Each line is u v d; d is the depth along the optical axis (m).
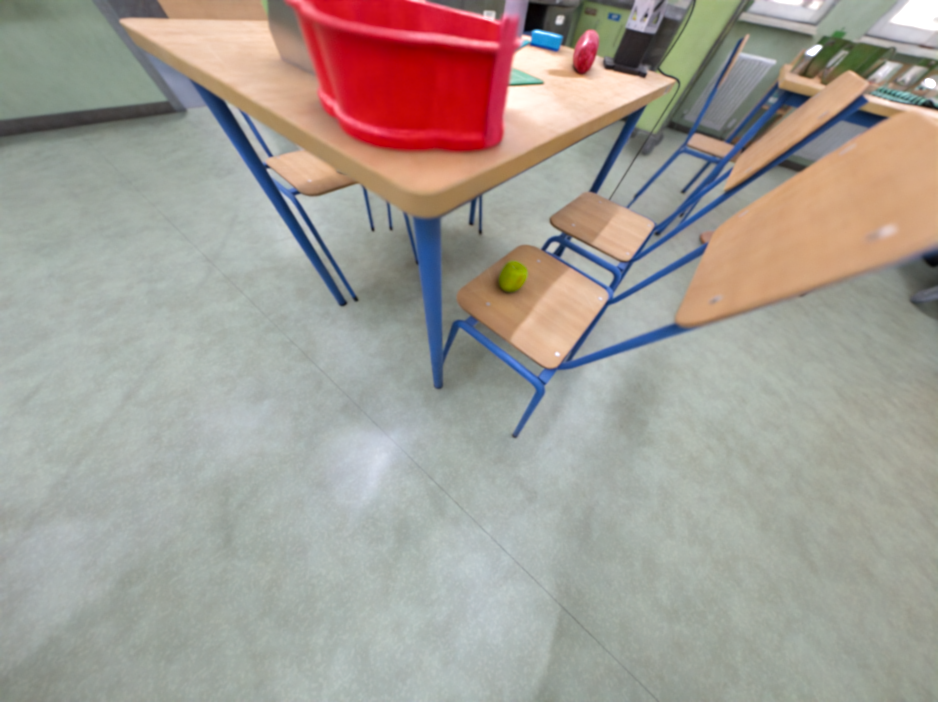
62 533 0.591
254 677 0.510
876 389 1.140
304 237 0.742
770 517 0.789
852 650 0.638
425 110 0.221
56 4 1.346
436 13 0.287
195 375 0.826
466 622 0.587
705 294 0.260
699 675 0.583
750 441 0.925
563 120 0.351
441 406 0.864
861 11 2.073
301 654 0.533
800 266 0.186
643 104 0.550
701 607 0.650
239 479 0.686
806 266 0.181
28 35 1.338
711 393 1.023
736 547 0.733
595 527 0.720
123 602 0.544
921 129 0.203
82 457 0.673
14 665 0.485
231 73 0.301
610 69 0.628
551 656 0.573
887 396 1.124
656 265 1.481
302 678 0.516
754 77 2.562
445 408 0.862
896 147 0.209
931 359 1.299
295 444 0.749
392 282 1.159
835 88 0.433
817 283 0.164
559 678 0.556
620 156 2.428
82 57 1.479
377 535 0.655
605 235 0.750
